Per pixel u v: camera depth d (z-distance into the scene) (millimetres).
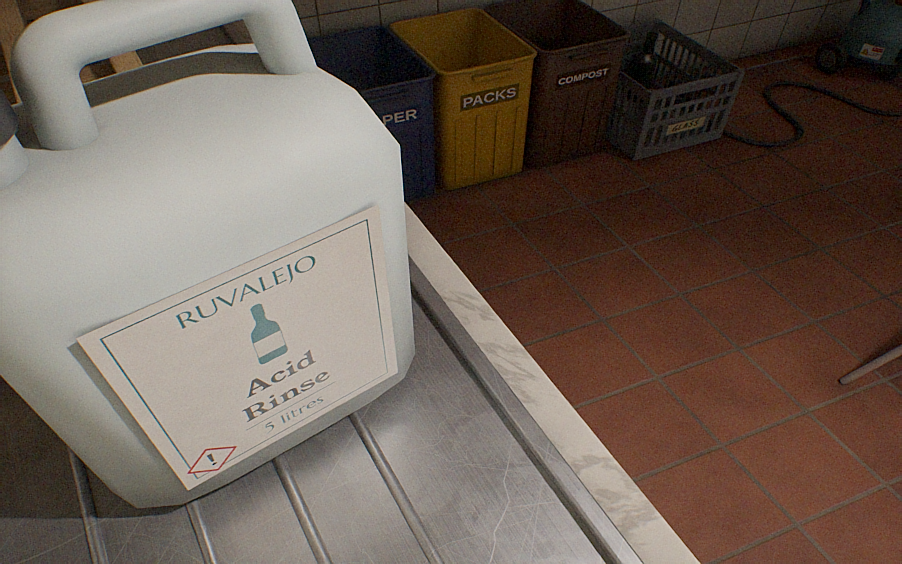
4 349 269
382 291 371
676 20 2259
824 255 1816
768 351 1600
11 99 500
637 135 2019
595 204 1954
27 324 259
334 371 394
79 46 254
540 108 1894
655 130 2020
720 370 1563
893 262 1799
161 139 283
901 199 1972
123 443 335
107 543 396
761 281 1752
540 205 1951
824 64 2417
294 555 392
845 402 1506
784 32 2498
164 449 347
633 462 1407
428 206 1947
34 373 284
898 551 1284
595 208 1943
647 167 2070
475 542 397
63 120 268
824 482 1378
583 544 396
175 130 288
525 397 468
